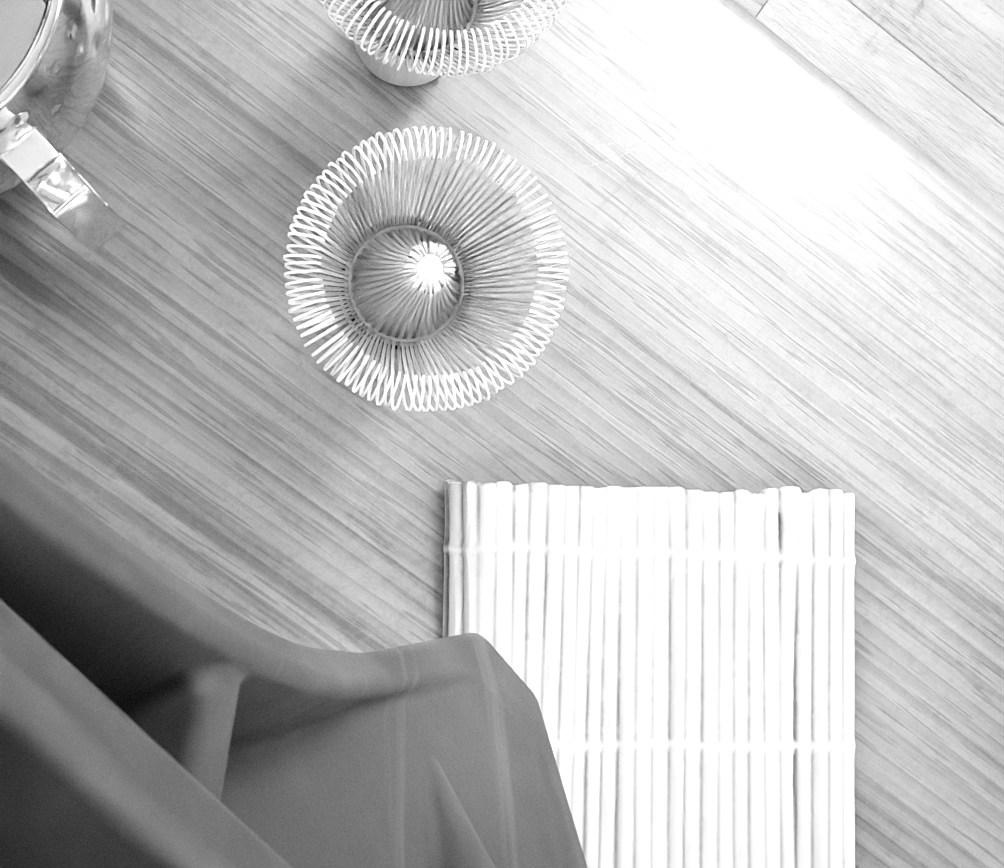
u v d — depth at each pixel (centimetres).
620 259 43.6
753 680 42.4
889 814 43.9
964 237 45.8
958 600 44.8
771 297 44.4
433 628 41.7
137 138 41.1
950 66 160.3
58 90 33.1
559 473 42.7
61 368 40.2
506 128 43.2
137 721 8.1
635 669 41.9
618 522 42.0
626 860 41.5
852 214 45.1
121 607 7.2
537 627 41.2
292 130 41.9
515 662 40.9
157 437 40.6
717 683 42.2
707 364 43.8
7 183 35.2
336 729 11.5
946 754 44.4
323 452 41.4
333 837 10.6
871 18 159.0
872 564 44.4
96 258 40.6
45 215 40.4
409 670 12.9
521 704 15.5
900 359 45.1
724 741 42.1
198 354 41.0
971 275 45.7
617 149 43.8
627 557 41.9
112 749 5.9
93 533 6.9
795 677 42.8
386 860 11.1
